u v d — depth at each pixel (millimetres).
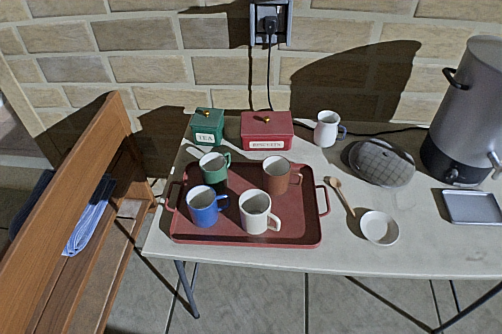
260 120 995
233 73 1063
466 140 746
